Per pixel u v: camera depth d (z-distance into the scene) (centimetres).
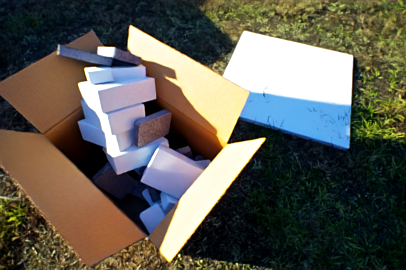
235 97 46.6
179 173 55.4
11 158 39.0
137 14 117.3
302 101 85.6
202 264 59.0
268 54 99.4
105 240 34.8
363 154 75.5
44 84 52.0
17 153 41.1
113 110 49.7
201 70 48.9
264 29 111.9
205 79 49.1
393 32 112.0
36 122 51.9
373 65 99.4
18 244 60.9
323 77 92.4
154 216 54.8
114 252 33.7
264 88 88.8
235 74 92.7
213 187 39.2
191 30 110.6
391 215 65.7
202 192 40.6
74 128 59.2
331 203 67.0
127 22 113.5
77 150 63.8
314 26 114.3
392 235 63.1
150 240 43.4
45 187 37.5
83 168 69.8
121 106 50.9
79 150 64.4
